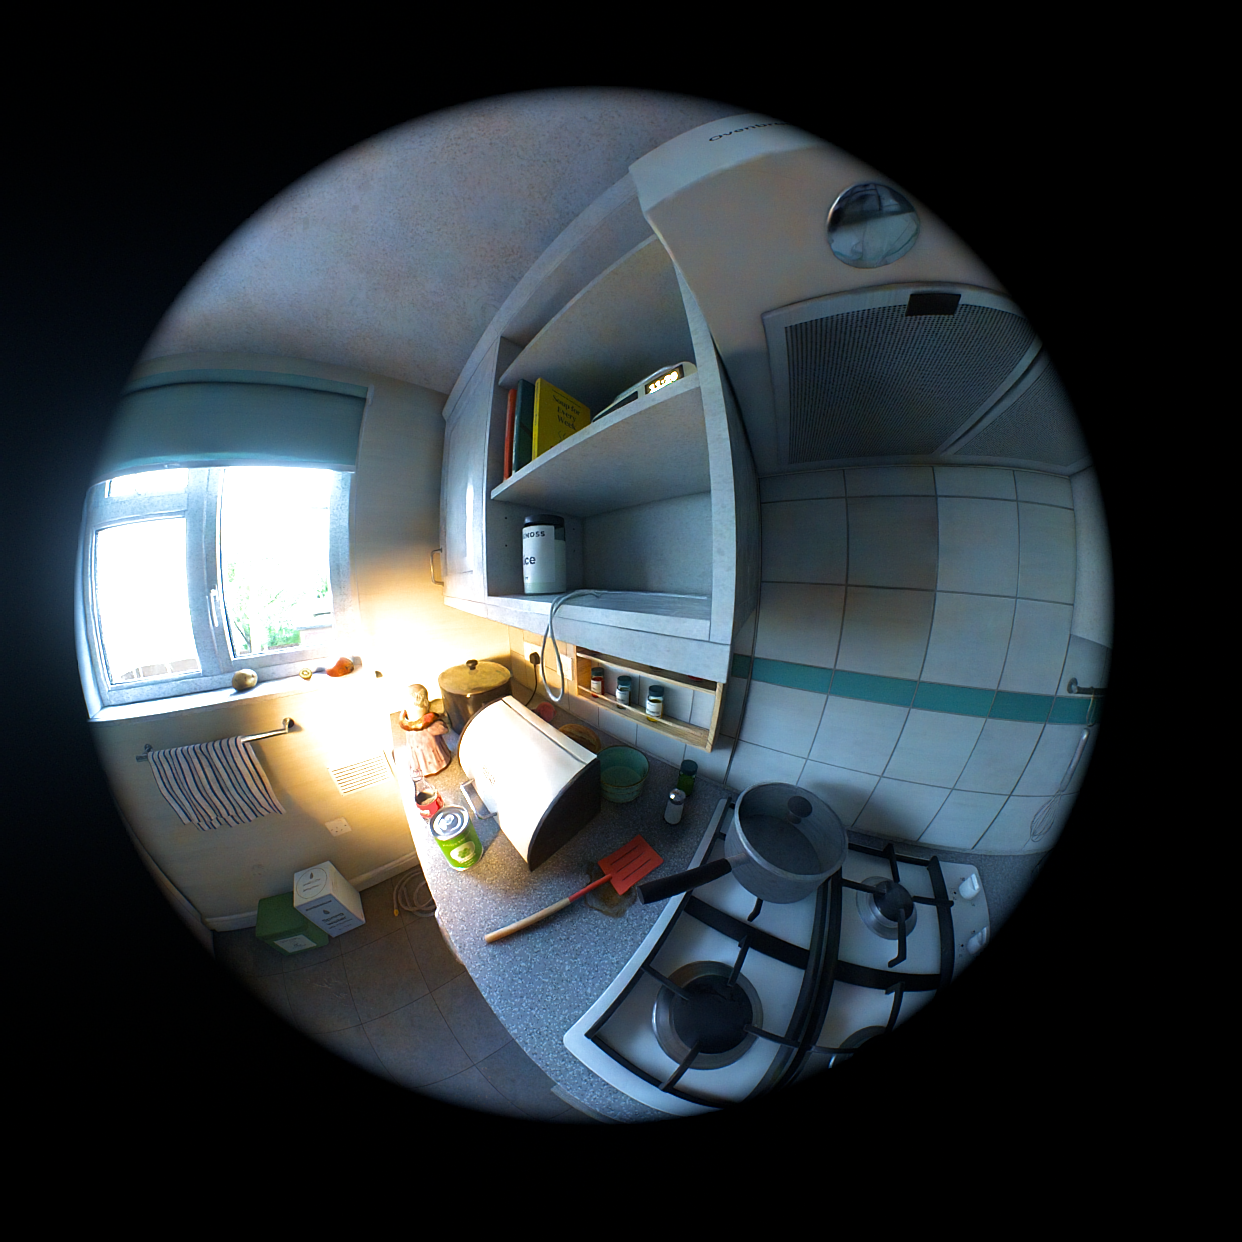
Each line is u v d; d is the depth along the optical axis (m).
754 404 0.183
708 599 0.333
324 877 0.339
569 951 0.158
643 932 0.182
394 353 0.458
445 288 0.304
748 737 0.413
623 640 0.238
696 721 0.496
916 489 0.180
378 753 0.657
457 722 0.619
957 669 0.153
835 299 0.052
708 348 0.131
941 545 0.166
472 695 0.606
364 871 0.511
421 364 0.543
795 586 0.341
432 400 0.695
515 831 0.315
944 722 0.161
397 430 0.631
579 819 0.363
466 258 0.239
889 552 0.227
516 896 0.233
